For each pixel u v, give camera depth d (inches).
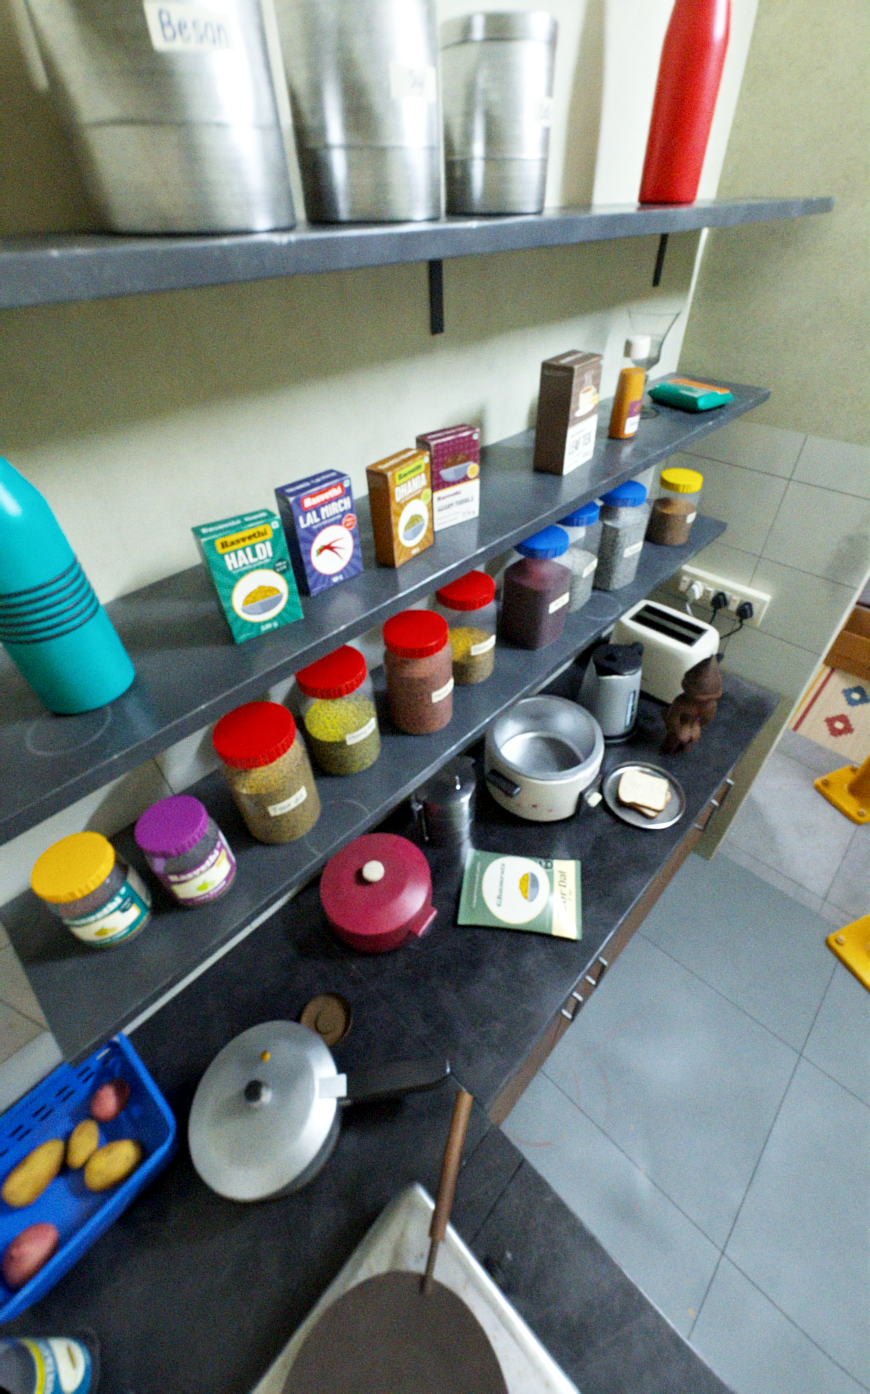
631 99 32.79
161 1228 30.23
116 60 12.22
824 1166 56.64
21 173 16.47
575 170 32.07
